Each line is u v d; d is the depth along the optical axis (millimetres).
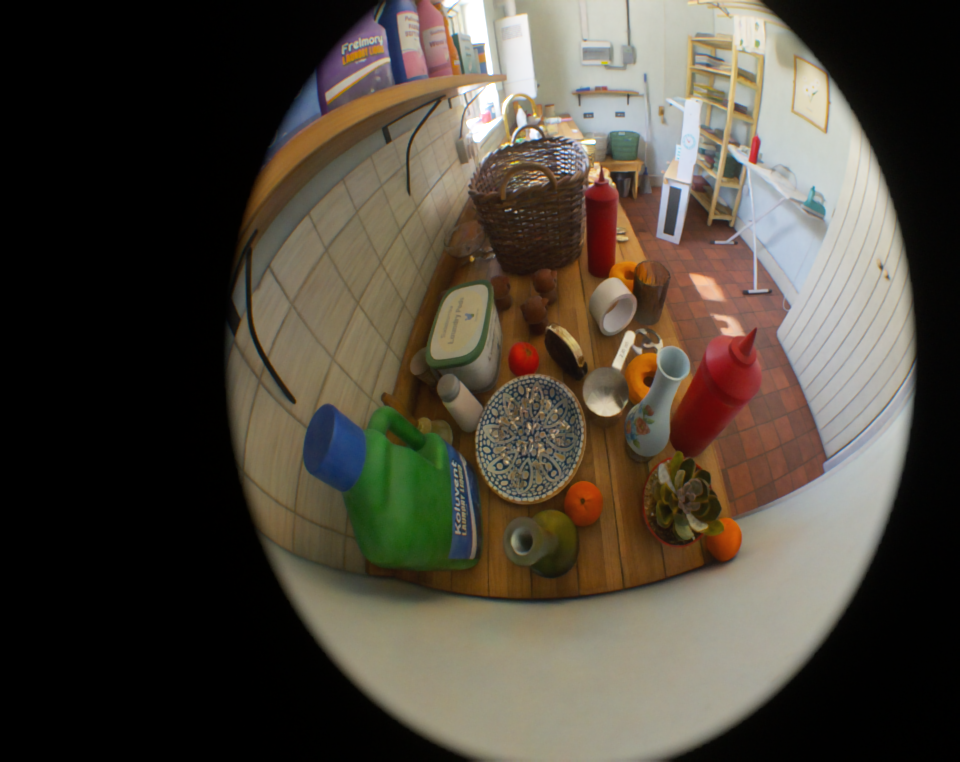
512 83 1505
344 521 227
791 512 343
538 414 439
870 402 683
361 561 233
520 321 572
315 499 184
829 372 1012
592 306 491
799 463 1063
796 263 1584
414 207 500
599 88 2100
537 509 358
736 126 1876
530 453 402
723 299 1821
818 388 1119
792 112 1039
